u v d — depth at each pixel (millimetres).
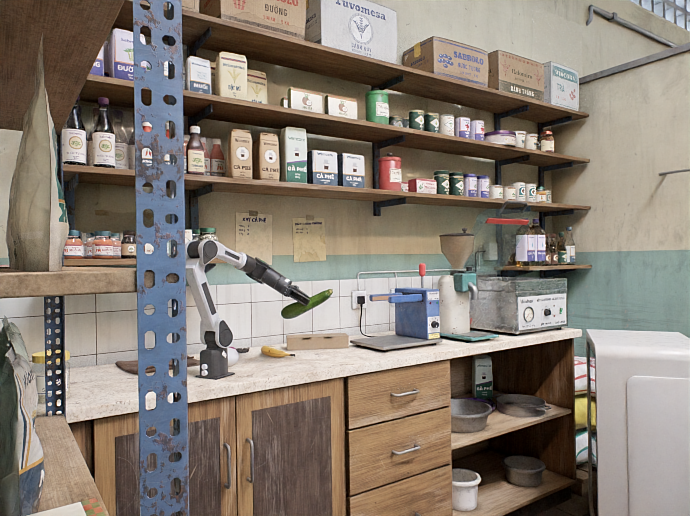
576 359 2945
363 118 2546
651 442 1908
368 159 2560
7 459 667
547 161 3119
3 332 1005
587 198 3199
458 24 2929
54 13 650
